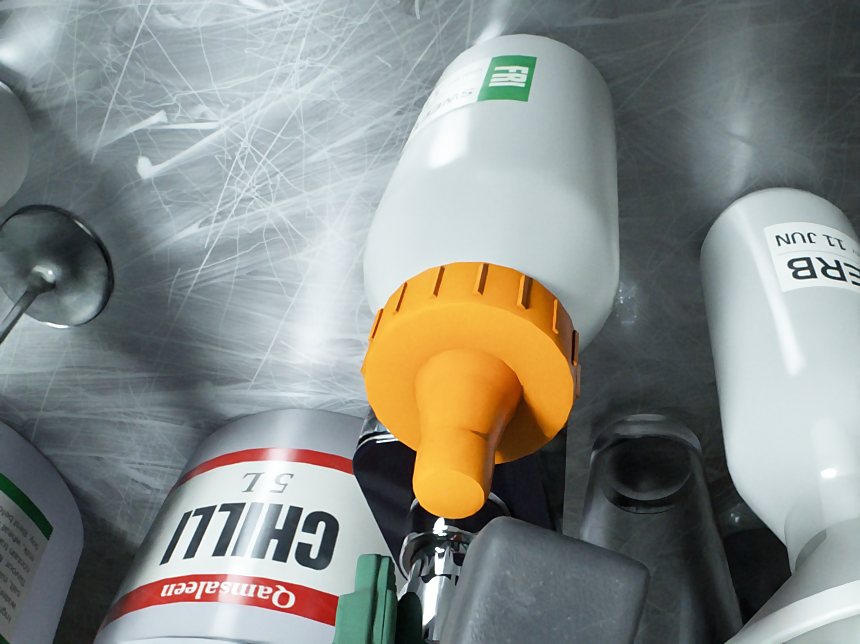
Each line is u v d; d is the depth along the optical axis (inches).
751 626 7.36
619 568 4.61
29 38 10.75
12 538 16.64
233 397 17.05
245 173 13.21
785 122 12.48
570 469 18.52
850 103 12.12
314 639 13.57
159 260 14.45
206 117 12.34
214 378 16.66
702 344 15.95
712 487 18.82
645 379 16.63
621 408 17.21
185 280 14.82
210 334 15.81
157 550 14.87
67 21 10.65
